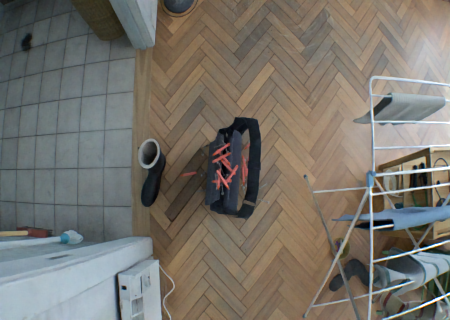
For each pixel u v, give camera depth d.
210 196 1.644
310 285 1.735
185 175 1.813
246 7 1.968
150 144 1.651
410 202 1.490
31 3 2.002
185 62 1.915
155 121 1.865
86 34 1.947
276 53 1.924
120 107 1.873
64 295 0.676
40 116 1.869
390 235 1.638
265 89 1.892
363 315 1.701
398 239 1.764
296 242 1.771
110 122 1.861
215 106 1.877
